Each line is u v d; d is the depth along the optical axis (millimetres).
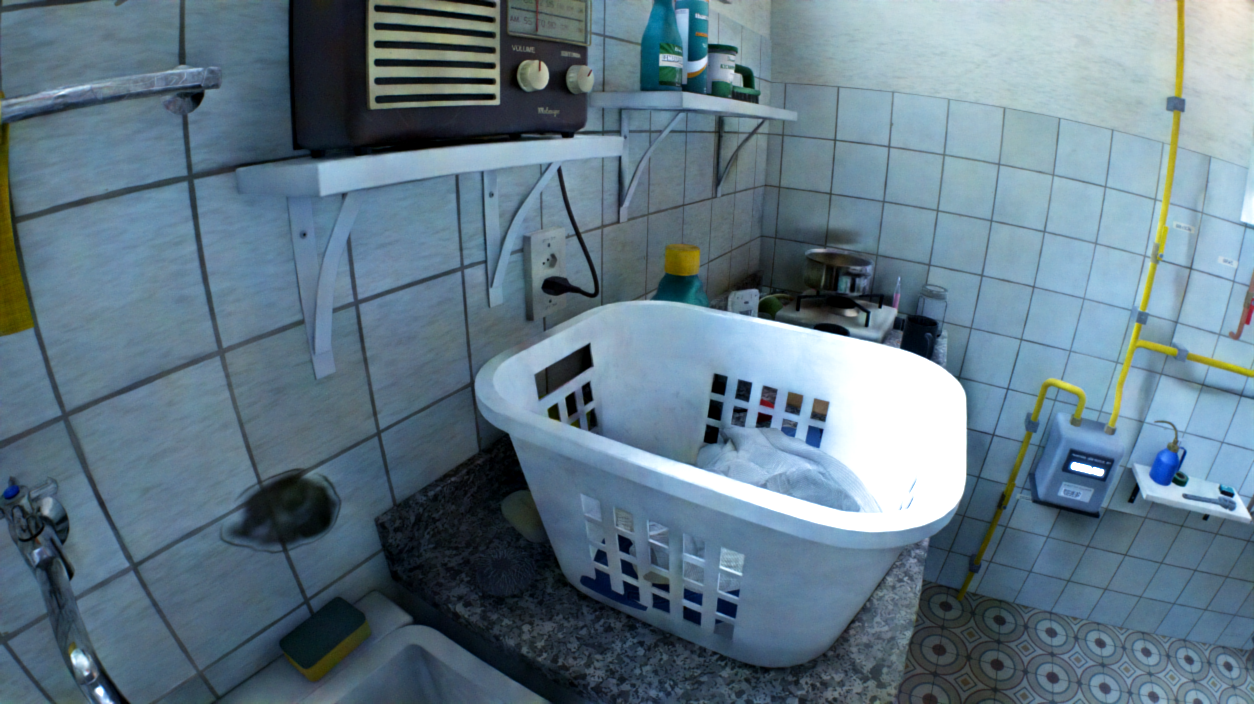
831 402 659
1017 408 1350
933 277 1386
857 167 1404
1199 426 1036
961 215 1294
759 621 454
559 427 456
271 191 354
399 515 606
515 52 440
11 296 201
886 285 1464
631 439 775
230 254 399
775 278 1635
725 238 1364
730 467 564
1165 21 813
